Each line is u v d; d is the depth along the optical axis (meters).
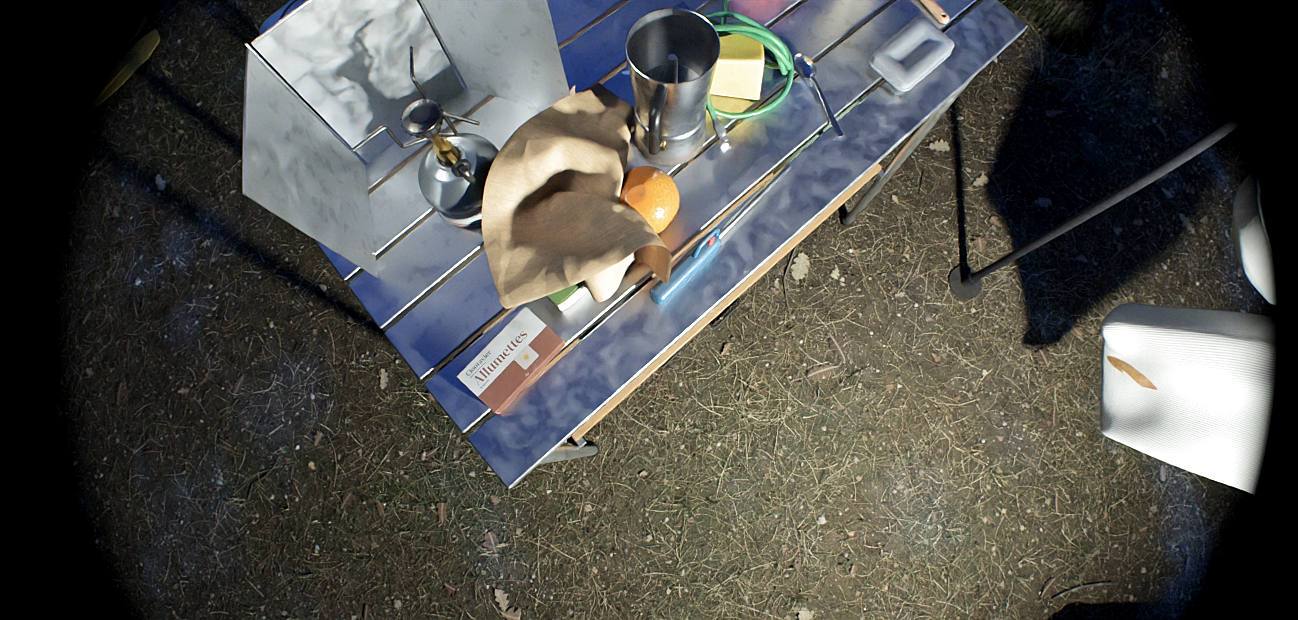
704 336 1.434
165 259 1.483
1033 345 1.429
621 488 1.345
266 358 1.413
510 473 0.599
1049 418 1.385
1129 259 1.488
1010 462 1.361
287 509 1.324
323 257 1.482
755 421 1.380
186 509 1.322
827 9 0.736
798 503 1.338
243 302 1.452
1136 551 1.303
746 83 0.669
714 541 1.322
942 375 1.411
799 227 0.663
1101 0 1.459
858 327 1.439
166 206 1.522
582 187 0.623
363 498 1.338
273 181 0.461
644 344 0.631
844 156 0.684
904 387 1.405
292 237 1.496
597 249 0.574
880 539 1.322
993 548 1.311
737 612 1.286
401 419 1.381
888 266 1.476
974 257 1.482
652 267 0.629
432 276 0.649
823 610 1.285
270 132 0.469
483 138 0.625
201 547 1.304
